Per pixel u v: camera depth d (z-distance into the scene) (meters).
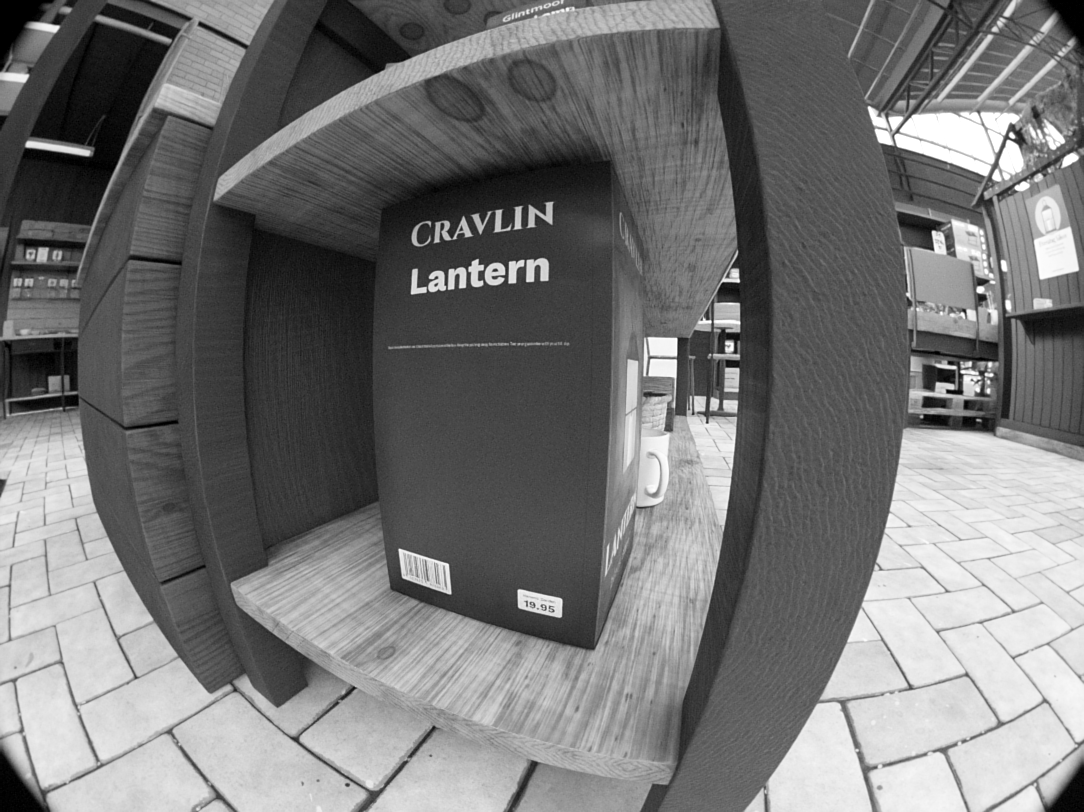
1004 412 1.487
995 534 0.443
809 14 0.070
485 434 0.223
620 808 0.185
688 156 0.193
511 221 0.206
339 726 0.246
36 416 1.376
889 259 0.080
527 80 0.134
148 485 0.206
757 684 0.102
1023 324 1.202
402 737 0.251
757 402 0.109
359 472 0.436
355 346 0.421
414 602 0.257
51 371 1.813
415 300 0.233
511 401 0.215
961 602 0.308
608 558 0.226
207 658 0.228
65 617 0.172
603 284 0.191
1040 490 0.546
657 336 1.455
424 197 0.226
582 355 0.199
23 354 1.365
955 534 0.513
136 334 0.192
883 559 0.511
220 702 0.216
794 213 0.089
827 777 0.160
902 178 3.540
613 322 0.195
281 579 0.255
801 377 0.094
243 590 0.224
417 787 0.197
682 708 0.155
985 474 0.852
